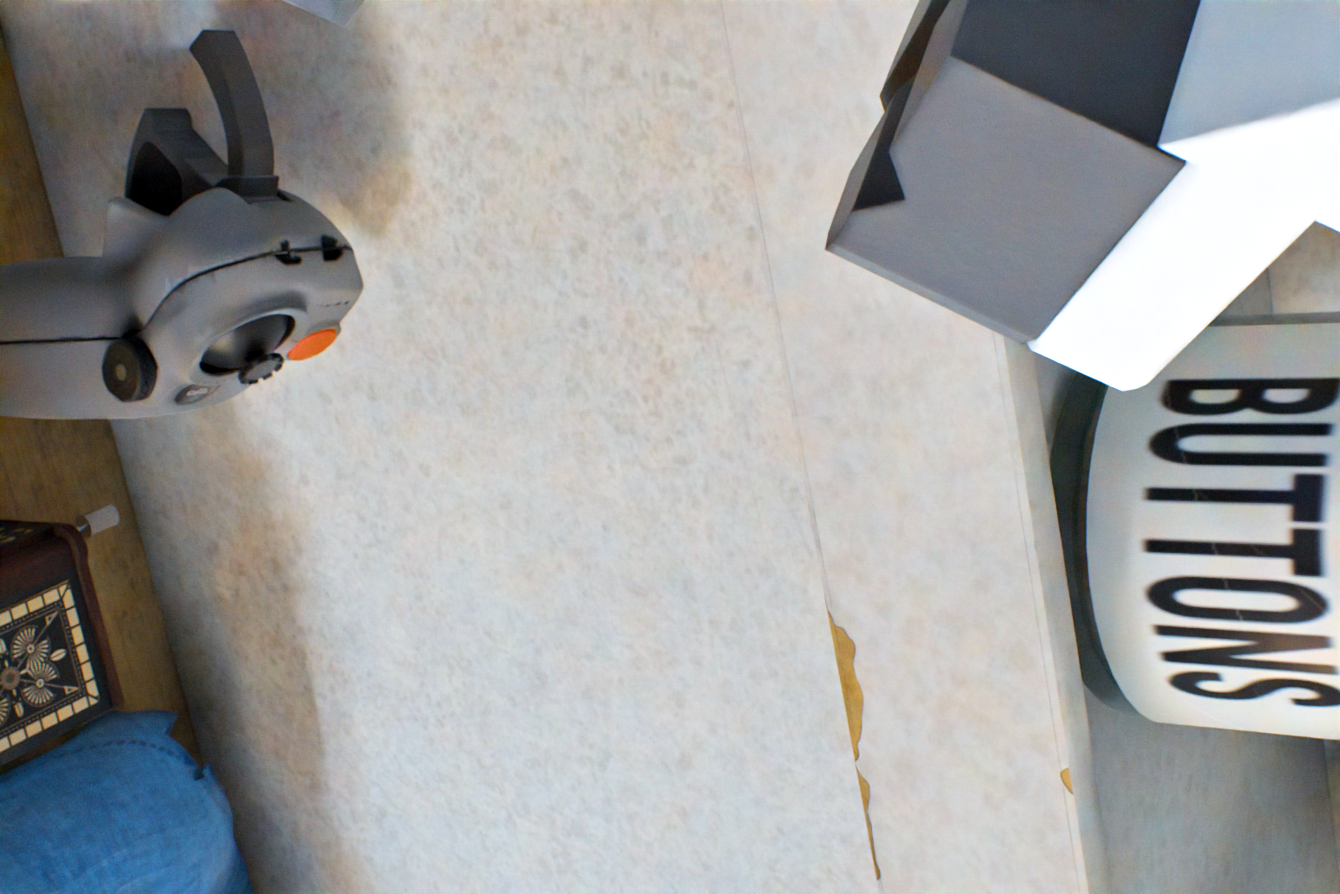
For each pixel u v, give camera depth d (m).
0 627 0.531
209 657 0.623
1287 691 0.292
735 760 0.506
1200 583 0.291
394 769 0.587
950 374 0.269
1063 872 0.285
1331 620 0.281
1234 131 0.070
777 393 0.461
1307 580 0.281
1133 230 0.077
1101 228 0.078
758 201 0.278
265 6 0.518
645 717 0.519
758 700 0.495
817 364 0.281
